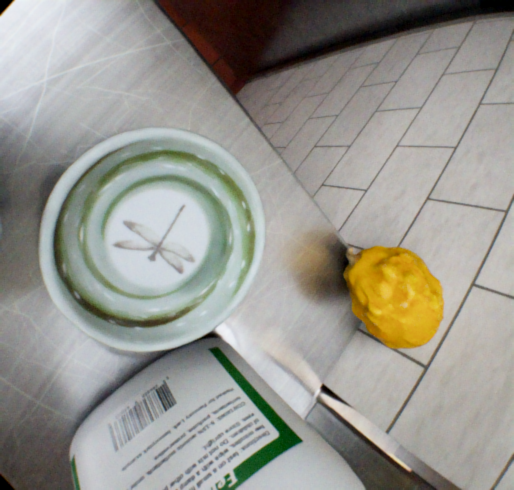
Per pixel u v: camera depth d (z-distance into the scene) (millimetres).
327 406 261
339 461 100
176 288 145
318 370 246
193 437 110
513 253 223
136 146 110
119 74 117
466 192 281
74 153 115
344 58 655
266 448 101
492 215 252
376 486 192
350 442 221
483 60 372
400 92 446
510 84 320
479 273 232
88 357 137
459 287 237
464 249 252
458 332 218
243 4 749
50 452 135
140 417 125
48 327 124
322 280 221
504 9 392
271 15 738
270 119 696
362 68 571
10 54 92
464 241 256
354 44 645
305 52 802
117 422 127
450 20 467
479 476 158
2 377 116
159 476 100
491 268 228
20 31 91
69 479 143
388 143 394
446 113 359
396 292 188
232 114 150
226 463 98
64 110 109
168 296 143
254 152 162
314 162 475
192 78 134
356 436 221
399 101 434
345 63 635
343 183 402
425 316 182
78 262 115
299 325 218
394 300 187
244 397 124
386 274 190
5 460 120
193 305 149
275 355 211
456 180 296
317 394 256
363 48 628
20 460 126
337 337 250
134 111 124
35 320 120
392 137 396
